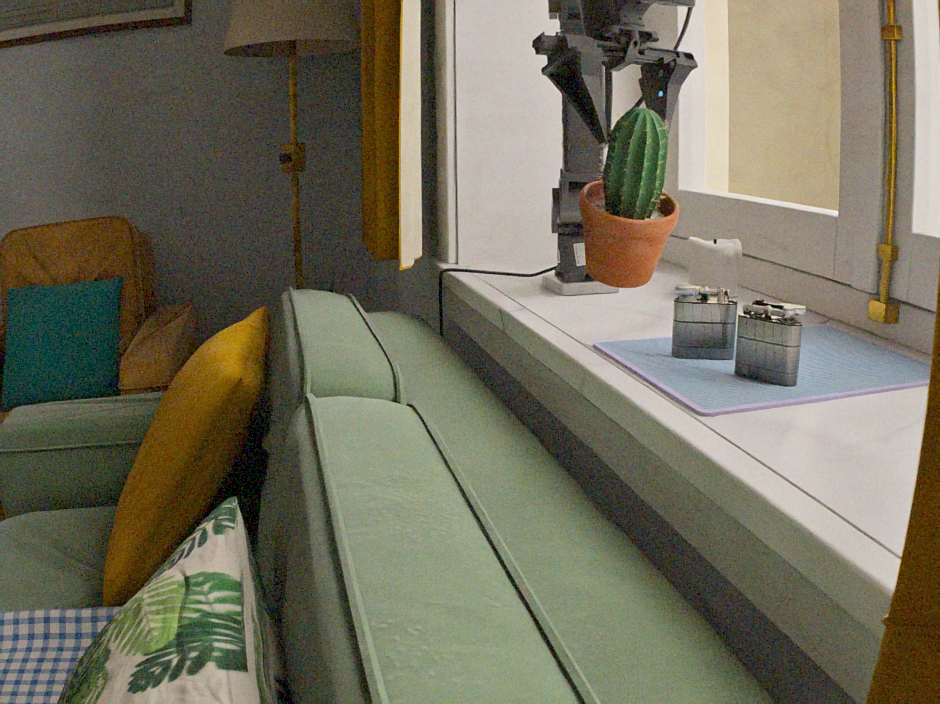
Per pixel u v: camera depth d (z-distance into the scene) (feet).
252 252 7.924
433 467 1.985
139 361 5.618
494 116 4.052
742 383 2.143
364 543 1.540
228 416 3.157
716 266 3.261
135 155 7.322
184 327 6.640
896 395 2.047
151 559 3.267
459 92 3.970
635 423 2.035
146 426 4.469
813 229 2.996
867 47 2.457
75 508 4.457
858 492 1.471
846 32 2.595
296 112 7.006
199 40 7.185
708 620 1.901
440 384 3.061
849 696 1.342
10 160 6.937
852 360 2.354
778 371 2.109
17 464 4.292
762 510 1.482
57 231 6.527
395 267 6.315
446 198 4.132
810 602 1.410
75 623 3.020
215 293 7.927
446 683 1.142
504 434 2.565
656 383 2.154
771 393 2.054
